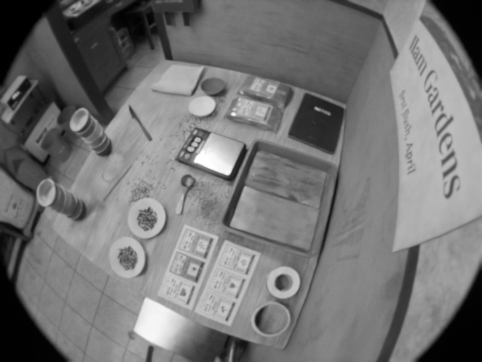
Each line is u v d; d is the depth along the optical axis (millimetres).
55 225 548
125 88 1985
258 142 645
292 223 566
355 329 218
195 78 783
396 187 270
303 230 558
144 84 805
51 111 1509
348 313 260
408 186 232
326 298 370
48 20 737
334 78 721
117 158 655
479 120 108
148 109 743
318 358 260
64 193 468
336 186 622
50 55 1071
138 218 566
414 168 227
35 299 1043
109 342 1010
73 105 1700
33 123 1346
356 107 620
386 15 402
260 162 641
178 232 560
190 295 488
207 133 666
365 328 198
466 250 101
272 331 450
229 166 610
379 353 143
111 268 508
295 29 611
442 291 110
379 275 232
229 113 690
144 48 2314
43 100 1472
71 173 1566
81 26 1212
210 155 624
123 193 605
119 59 1901
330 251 471
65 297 1112
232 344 970
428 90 211
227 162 615
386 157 332
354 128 592
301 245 541
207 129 700
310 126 694
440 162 171
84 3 1204
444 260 125
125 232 555
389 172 307
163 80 803
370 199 354
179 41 801
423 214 182
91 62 1562
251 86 742
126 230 557
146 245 542
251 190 606
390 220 260
